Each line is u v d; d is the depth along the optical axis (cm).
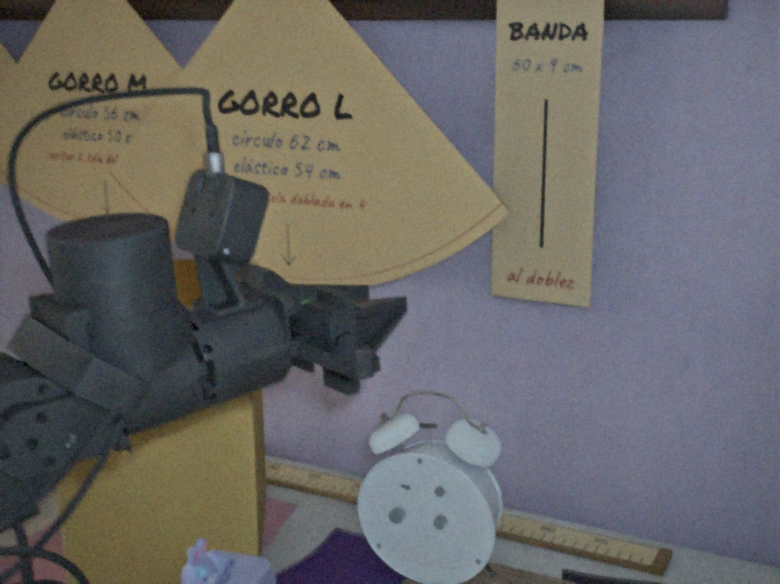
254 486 83.4
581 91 83.9
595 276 90.9
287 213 95.5
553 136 85.9
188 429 81.6
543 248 88.7
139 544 83.9
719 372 87.9
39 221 120.1
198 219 57.1
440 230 88.7
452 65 92.2
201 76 96.2
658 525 93.8
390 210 90.5
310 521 95.9
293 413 109.8
